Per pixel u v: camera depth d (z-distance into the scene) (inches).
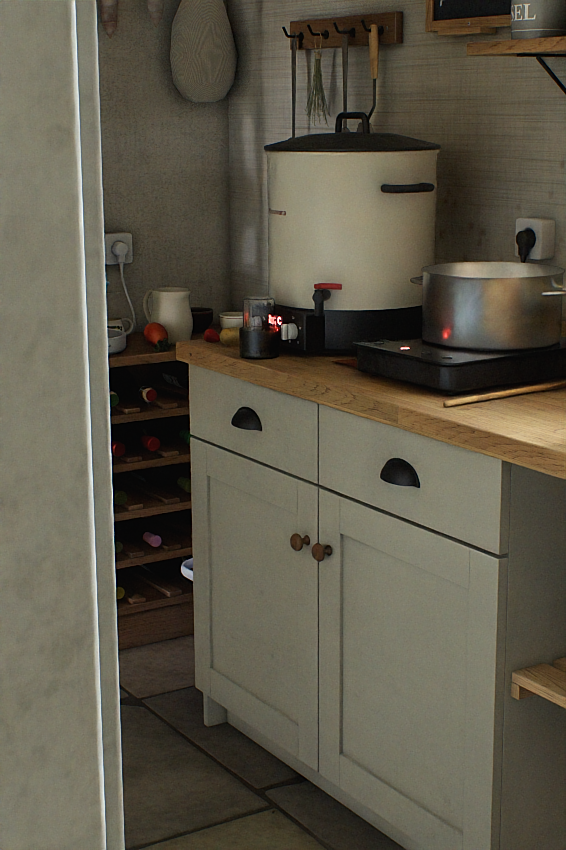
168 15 146.79
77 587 9.07
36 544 8.77
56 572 8.93
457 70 119.86
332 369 105.38
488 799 91.21
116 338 136.73
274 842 106.24
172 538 148.41
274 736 114.13
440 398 94.76
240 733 124.82
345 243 108.05
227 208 154.68
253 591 114.77
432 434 89.95
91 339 9.30
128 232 148.89
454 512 90.55
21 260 8.38
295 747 111.48
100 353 9.35
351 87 133.03
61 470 8.83
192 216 152.57
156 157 149.03
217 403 115.37
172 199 150.92
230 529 116.78
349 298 108.95
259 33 145.44
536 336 98.65
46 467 8.74
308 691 108.72
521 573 88.65
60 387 8.73
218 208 154.08
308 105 139.48
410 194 108.67
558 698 86.20
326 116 137.09
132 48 145.33
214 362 113.00
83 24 8.87
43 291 8.53
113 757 9.98
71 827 9.34
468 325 98.32
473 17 116.62
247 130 149.76
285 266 111.04
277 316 111.95
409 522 95.21
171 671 138.60
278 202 110.73
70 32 8.40
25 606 8.78
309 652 107.88
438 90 122.30
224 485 116.73
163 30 146.80
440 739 95.40
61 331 8.68
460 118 120.29
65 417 8.80
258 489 111.44
